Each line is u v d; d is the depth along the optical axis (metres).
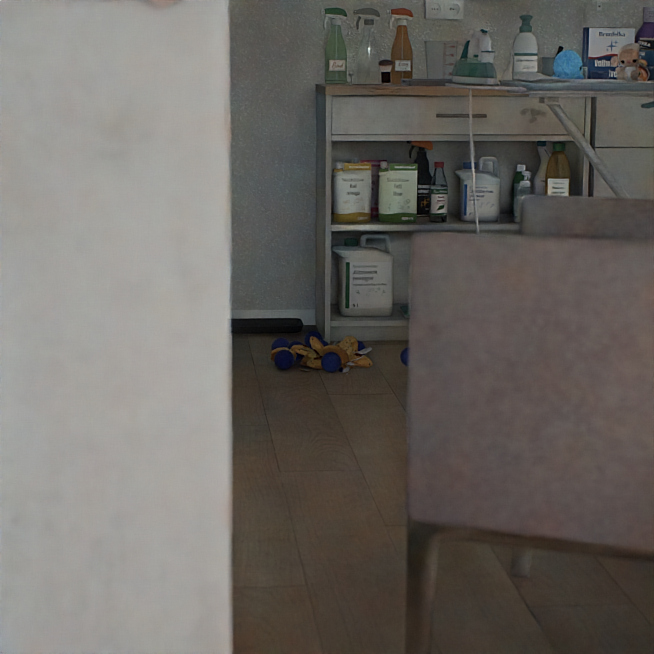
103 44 1.632
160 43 1.632
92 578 1.731
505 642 2.690
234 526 3.332
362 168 5.416
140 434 1.703
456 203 5.734
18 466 1.709
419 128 5.305
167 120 1.646
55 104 1.643
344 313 5.486
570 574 3.040
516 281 2.243
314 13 5.580
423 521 2.359
